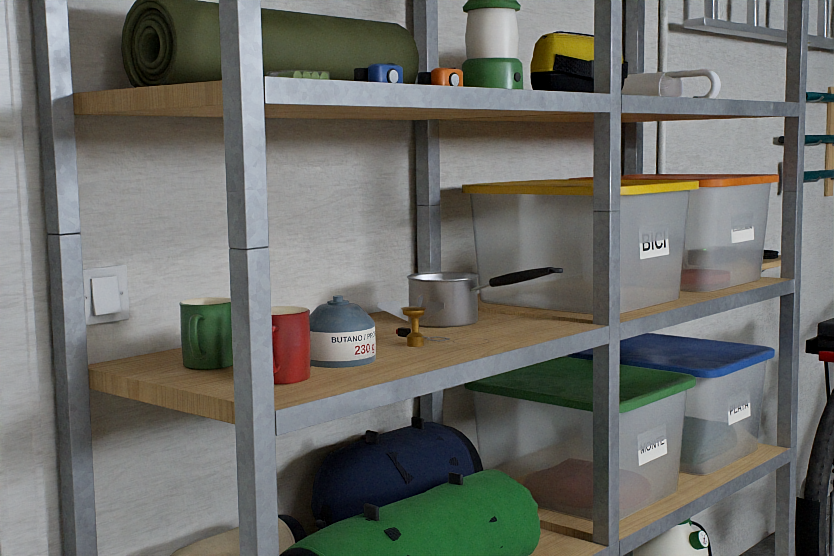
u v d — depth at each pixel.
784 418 2.505
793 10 2.396
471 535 1.646
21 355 1.521
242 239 1.244
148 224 1.678
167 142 1.694
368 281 2.060
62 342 1.537
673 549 2.483
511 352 1.646
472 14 1.787
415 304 1.883
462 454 1.968
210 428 1.796
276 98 1.259
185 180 1.724
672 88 2.287
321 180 1.949
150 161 1.673
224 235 1.791
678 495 2.178
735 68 3.178
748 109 2.213
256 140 1.240
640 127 2.699
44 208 1.545
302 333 1.437
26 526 1.545
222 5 1.225
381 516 1.600
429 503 1.654
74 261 1.534
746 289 2.292
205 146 1.750
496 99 1.576
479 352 1.637
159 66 1.501
